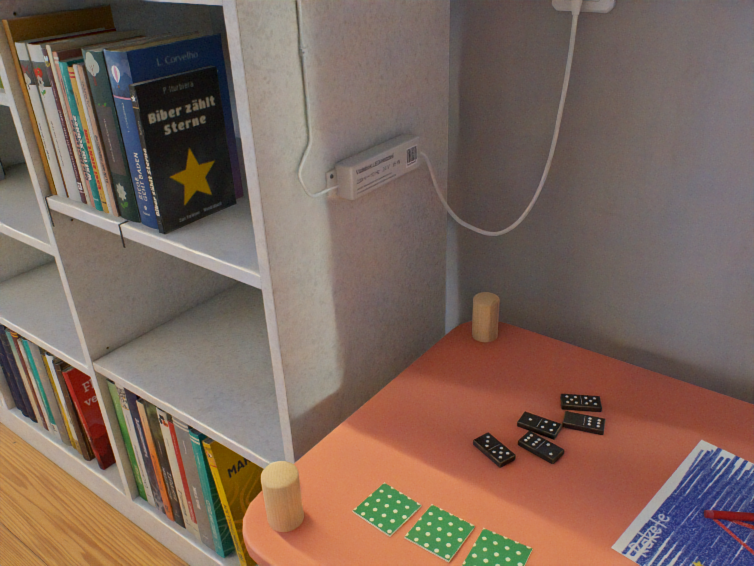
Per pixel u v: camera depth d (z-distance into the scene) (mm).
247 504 1207
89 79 890
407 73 906
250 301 1404
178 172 920
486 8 948
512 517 700
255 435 1042
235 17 659
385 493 732
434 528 688
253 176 741
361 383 1025
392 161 884
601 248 993
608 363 927
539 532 682
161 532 1379
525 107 974
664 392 868
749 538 666
